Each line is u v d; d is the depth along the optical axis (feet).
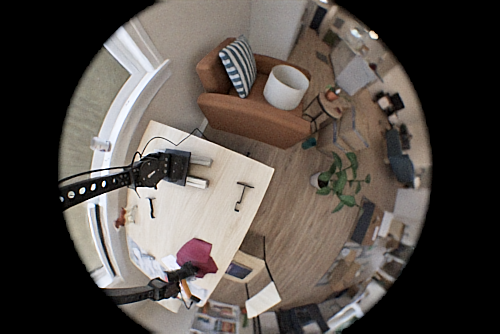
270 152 3.816
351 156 1.463
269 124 2.054
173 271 0.744
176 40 0.759
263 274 3.372
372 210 2.805
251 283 3.303
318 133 3.936
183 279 0.743
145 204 1.209
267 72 2.485
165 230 1.187
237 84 1.885
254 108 1.853
